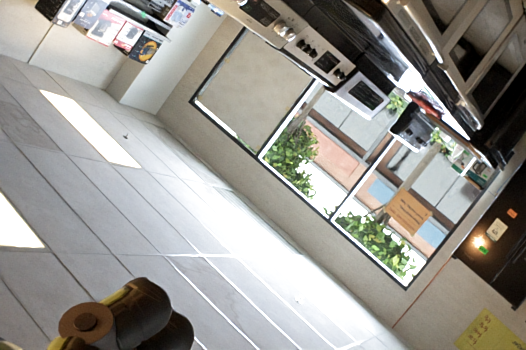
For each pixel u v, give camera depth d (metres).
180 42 8.424
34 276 3.604
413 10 2.140
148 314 0.172
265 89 8.518
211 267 5.566
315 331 5.846
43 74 7.179
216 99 8.774
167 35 8.144
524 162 6.385
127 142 7.074
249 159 8.454
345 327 6.495
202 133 8.744
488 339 7.127
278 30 2.849
